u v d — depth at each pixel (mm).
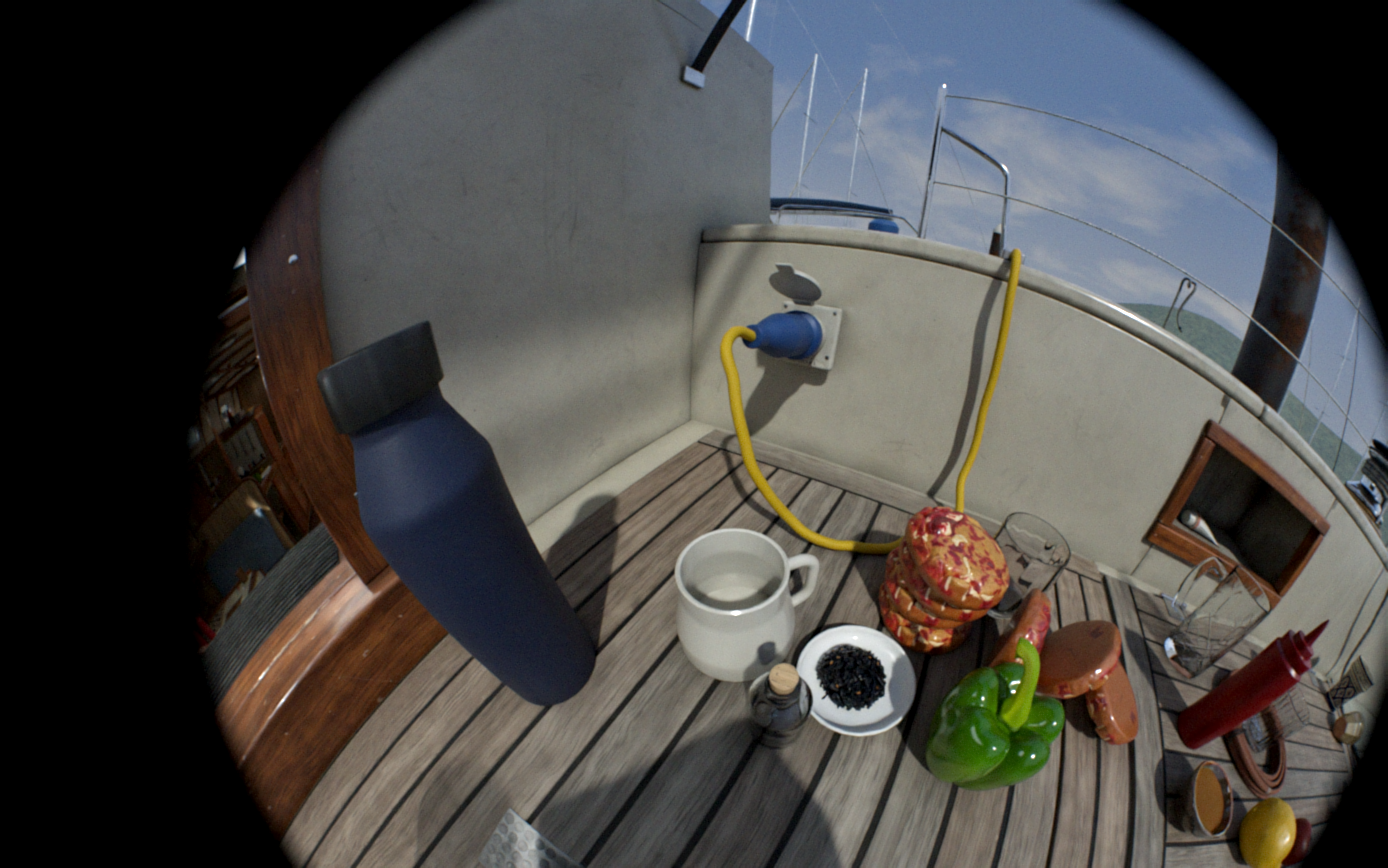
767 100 346
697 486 451
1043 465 403
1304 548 184
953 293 352
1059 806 173
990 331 356
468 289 196
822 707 243
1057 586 366
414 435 91
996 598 230
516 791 154
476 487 122
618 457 493
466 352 225
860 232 355
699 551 261
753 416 563
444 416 107
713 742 219
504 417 297
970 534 256
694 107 265
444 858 89
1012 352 356
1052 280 288
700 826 171
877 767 213
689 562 253
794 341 360
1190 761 165
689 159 325
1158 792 154
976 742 154
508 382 285
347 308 94
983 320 353
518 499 350
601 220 283
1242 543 356
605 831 154
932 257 339
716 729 227
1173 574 357
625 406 467
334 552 182
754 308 467
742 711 240
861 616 320
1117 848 128
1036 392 365
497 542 140
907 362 422
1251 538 331
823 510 436
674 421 585
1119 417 323
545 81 106
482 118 92
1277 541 256
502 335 254
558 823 147
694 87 238
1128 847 128
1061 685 214
